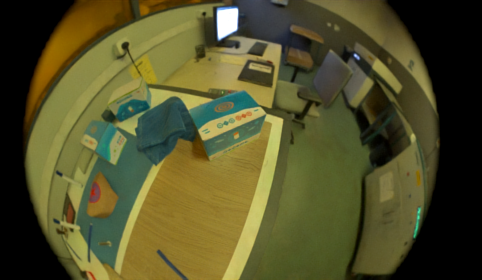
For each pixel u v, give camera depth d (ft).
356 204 3.106
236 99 0.902
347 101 5.794
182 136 1.101
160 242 0.656
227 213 0.802
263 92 2.203
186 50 2.779
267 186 0.904
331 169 3.950
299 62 7.175
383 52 3.168
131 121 1.220
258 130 0.976
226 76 2.457
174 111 1.118
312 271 2.116
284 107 3.393
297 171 3.965
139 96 1.112
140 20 1.178
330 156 4.231
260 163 0.994
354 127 5.102
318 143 4.536
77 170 0.836
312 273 2.069
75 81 0.661
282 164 0.993
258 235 0.723
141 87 1.097
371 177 2.940
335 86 2.487
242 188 0.895
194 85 2.300
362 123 5.331
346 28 4.505
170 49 2.261
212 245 0.682
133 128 1.168
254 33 8.623
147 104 1.235
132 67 1.593
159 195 0.842
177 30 2.089
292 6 5.400
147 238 0.655
